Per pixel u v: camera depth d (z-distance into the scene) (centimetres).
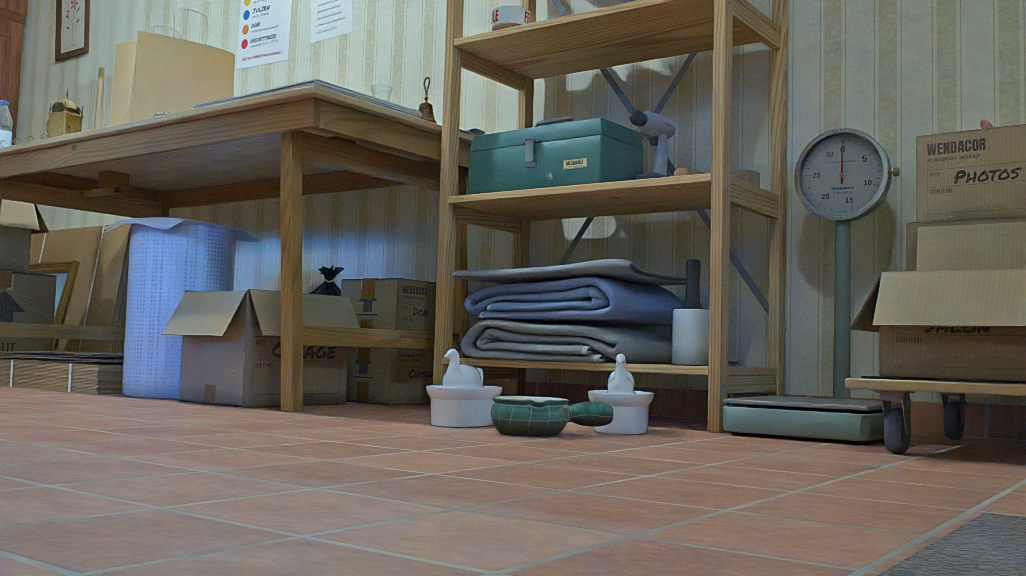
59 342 412.6
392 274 323.2
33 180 344.7
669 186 222.2
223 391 251.6
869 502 111.1
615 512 99.2
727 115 214.4
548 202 251.0
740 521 95.8
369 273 329.3
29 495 98.2
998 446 193.8
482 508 99.2
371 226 330.4
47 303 370.7
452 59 259.9
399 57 328.4
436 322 256.3
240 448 149.4
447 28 261.4
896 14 233.7
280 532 83.1
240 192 360.8
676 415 258.9
